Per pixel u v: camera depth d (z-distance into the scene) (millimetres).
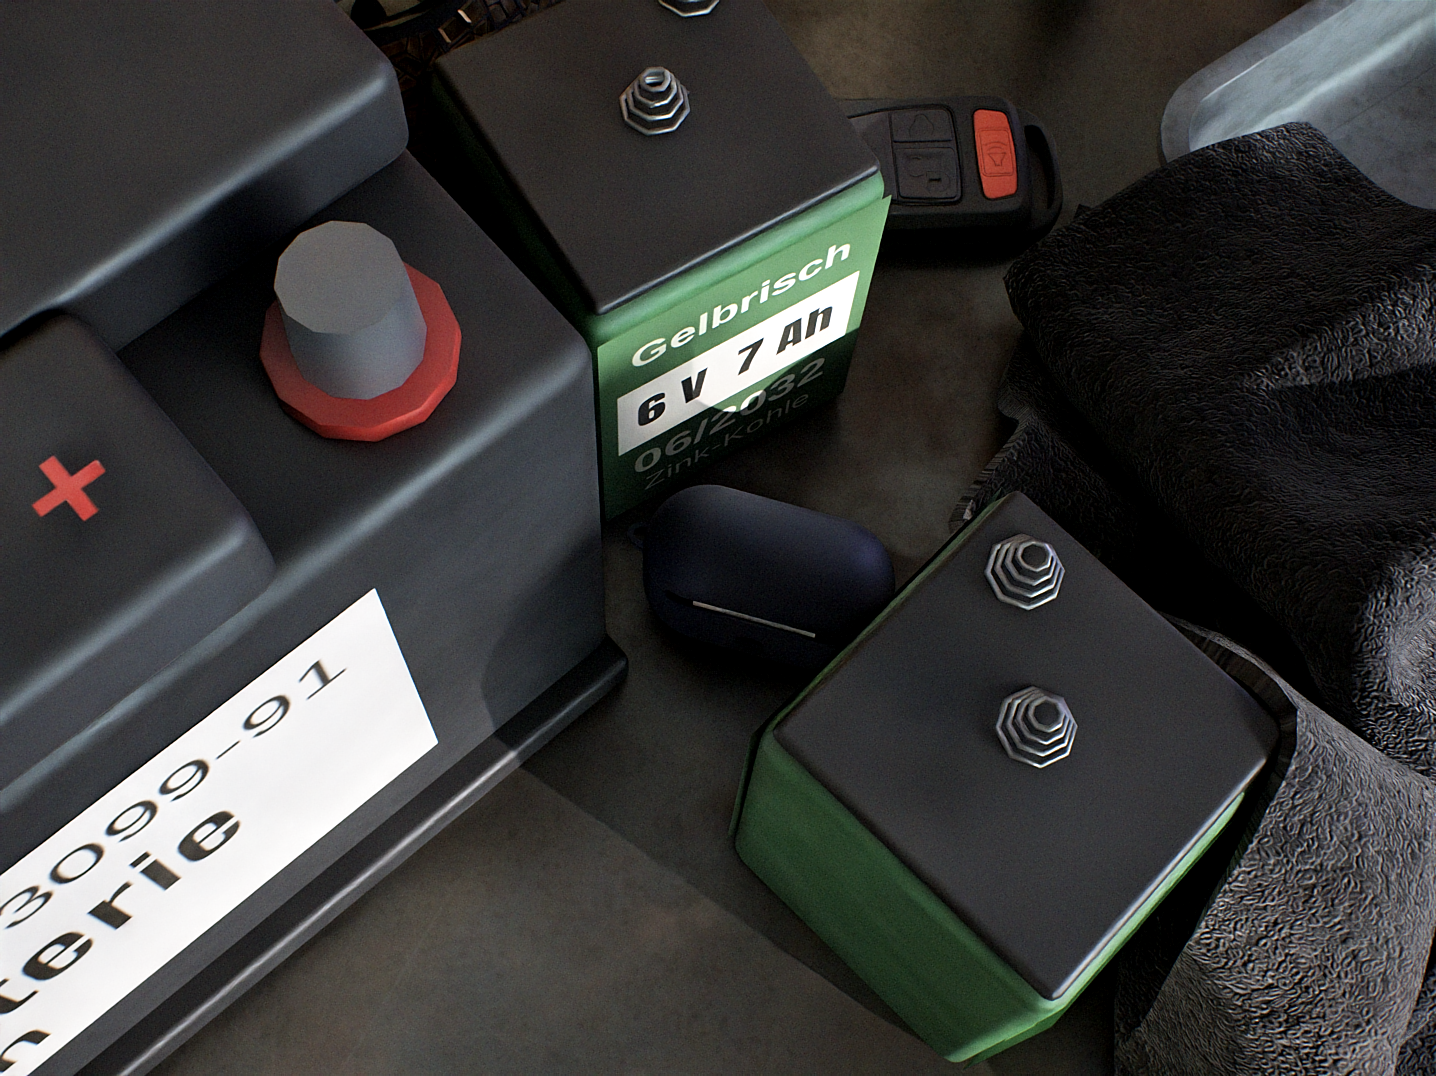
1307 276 390
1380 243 392
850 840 295
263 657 255
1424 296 378
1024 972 281
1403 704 329
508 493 275
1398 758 337
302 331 234
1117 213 411
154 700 241
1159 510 377
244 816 300
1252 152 416
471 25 379
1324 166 416
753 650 386
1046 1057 372
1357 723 336
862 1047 371
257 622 245
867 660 298
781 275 343
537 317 259
